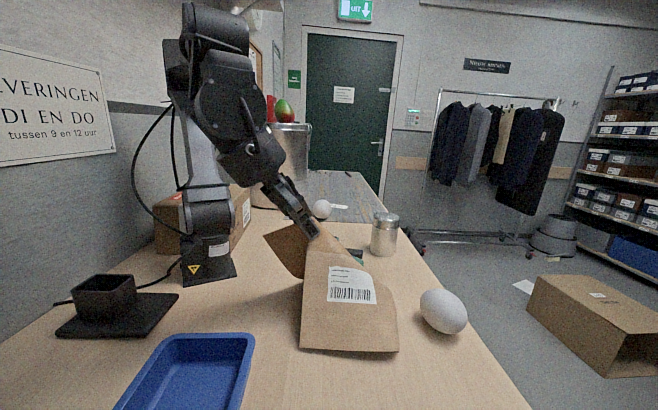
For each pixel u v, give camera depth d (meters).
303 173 0.941
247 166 0.292
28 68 0.351
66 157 0.409
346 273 0.388
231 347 0.321
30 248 0.367
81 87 0.428
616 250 2.543
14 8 0.335
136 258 0.552
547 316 1.700
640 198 2.370
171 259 0.558
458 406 0.299
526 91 2.706
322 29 2.447
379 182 2.968
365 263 0.600
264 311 0.426
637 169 2.506
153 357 0.283
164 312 0.395
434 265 2.421
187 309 0.418
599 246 2.698
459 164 2.546
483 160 2.475
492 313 1.820
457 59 2.575
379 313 0.374
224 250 0.498
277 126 0.820
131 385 0.253
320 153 2.829
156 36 0.613
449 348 0.379
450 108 2.494
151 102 0.607
